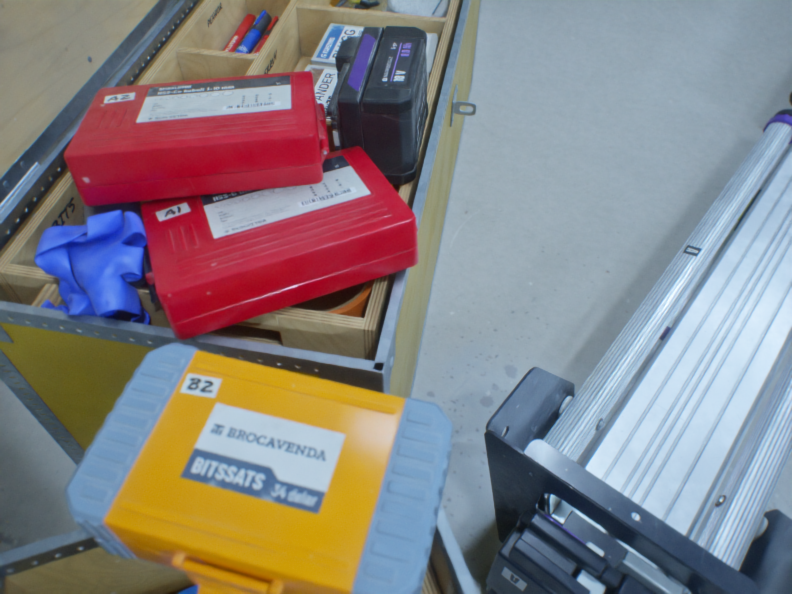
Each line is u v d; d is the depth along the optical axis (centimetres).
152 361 36.5
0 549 60.0
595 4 129.3
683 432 60.7
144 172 43.5
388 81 48.3
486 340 75.9
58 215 51.6
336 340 44.9
